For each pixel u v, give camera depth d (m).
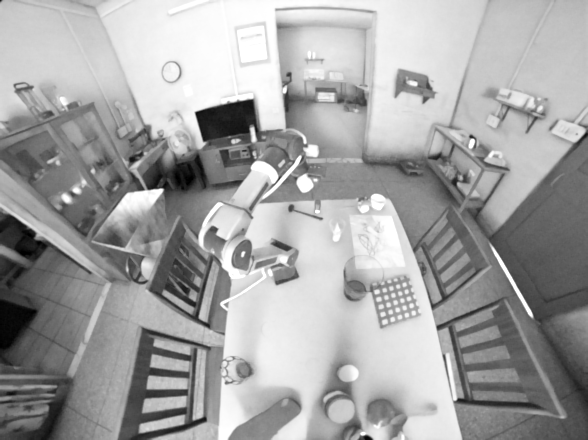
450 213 0.720
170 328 1.164
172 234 0.695
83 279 1.403
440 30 1.063
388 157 2.475
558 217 0.688
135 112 1.690
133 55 1.191
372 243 0.760
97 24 0.813
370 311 0.571
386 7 1.011
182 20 1.057
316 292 0.640
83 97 0.934
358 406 0.355
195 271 0.829
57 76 0.668
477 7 0.798
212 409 0.526
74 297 1.224
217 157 2.048
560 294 0.637
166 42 1.191
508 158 1.120
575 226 0.574
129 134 1.674
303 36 3.809
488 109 1.214
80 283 1.360
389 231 0.794
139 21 0.952
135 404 0.277
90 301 1.222
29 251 1.531
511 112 0.962
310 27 3.580
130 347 0.989
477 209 1.684
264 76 1.692
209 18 1.098
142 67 1.326
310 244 0.780
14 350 0.697
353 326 0.543
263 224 0.868
